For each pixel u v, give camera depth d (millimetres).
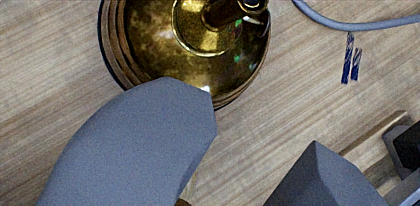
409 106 381
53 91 278
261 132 331
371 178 356
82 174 57
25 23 270
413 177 305
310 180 98
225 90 274
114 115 74
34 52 272
